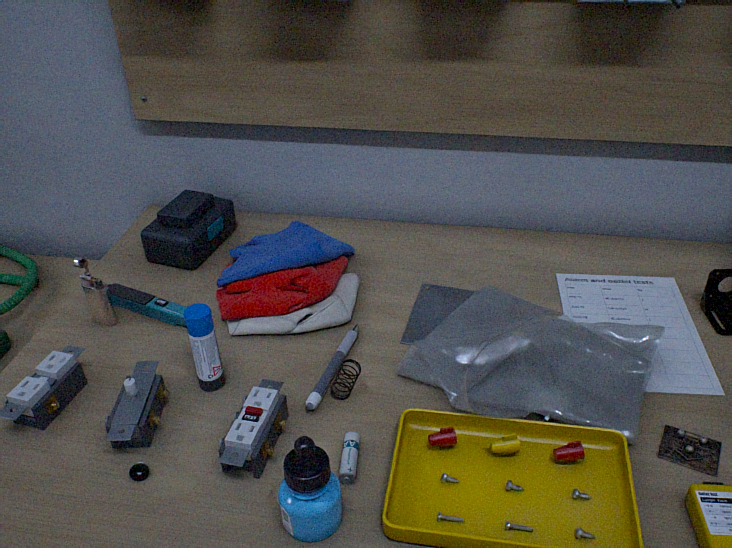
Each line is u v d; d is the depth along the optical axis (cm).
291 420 67.2
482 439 64.2
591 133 84.0
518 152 89.1
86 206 106.0
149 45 87.4
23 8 89.7
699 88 78.9
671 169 86.9
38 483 61.8
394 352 74.9
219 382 70.6
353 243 93.1
